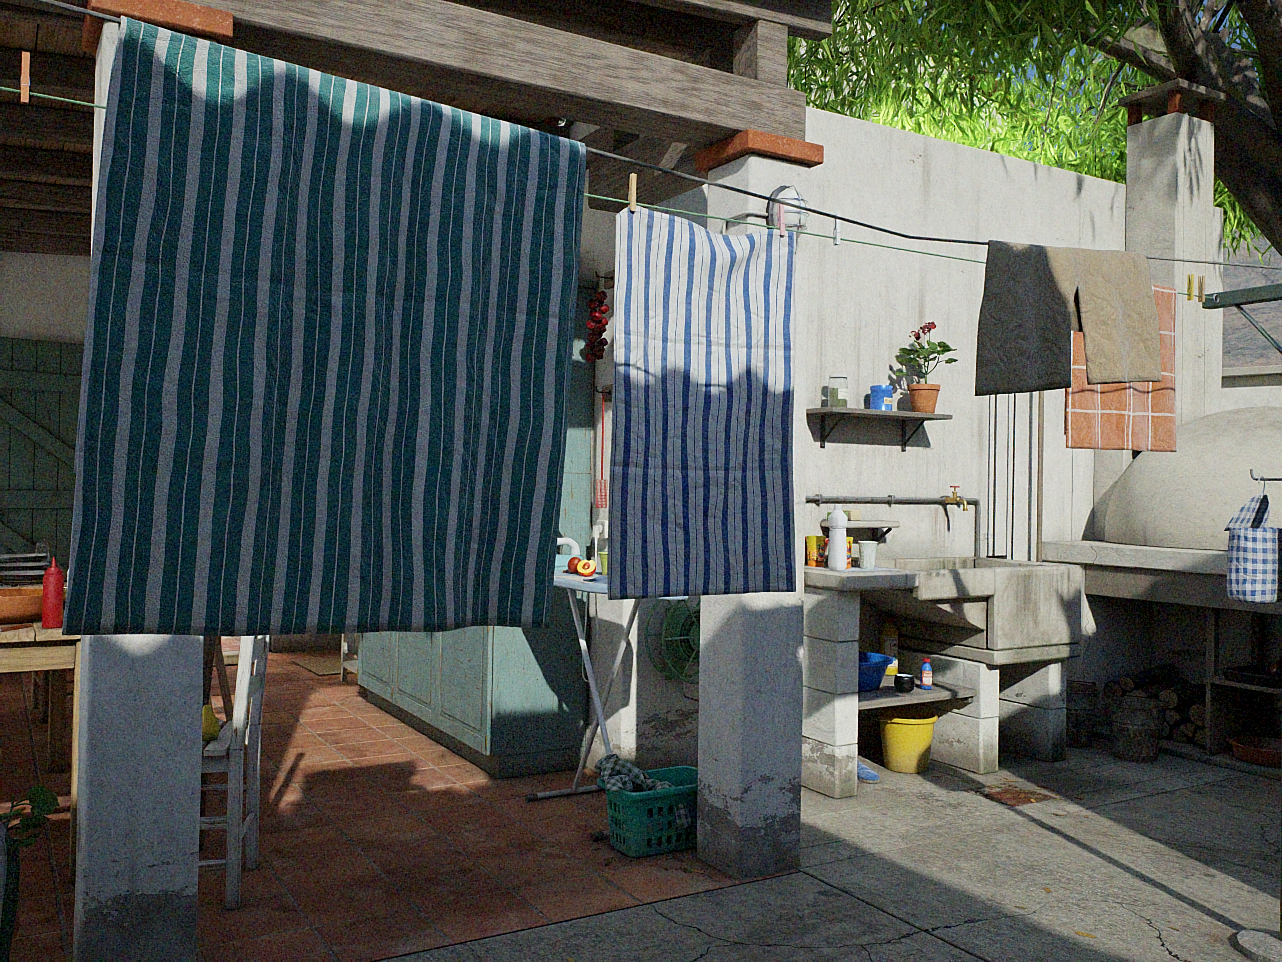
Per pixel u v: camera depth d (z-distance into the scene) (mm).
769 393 2264
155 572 1289
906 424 5247
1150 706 5082
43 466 6807
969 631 4739
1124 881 3397
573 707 4630
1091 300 2150
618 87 3170
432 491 1432
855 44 6691
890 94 8053
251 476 1331
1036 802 4253
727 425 2197
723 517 2200
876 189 5151
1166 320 2923
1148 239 5973
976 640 4705
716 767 3466
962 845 3716
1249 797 4371
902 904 3177
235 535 1320
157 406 1289
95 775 2448
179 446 1302
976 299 5494
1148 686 5413
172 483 1298
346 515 1386
